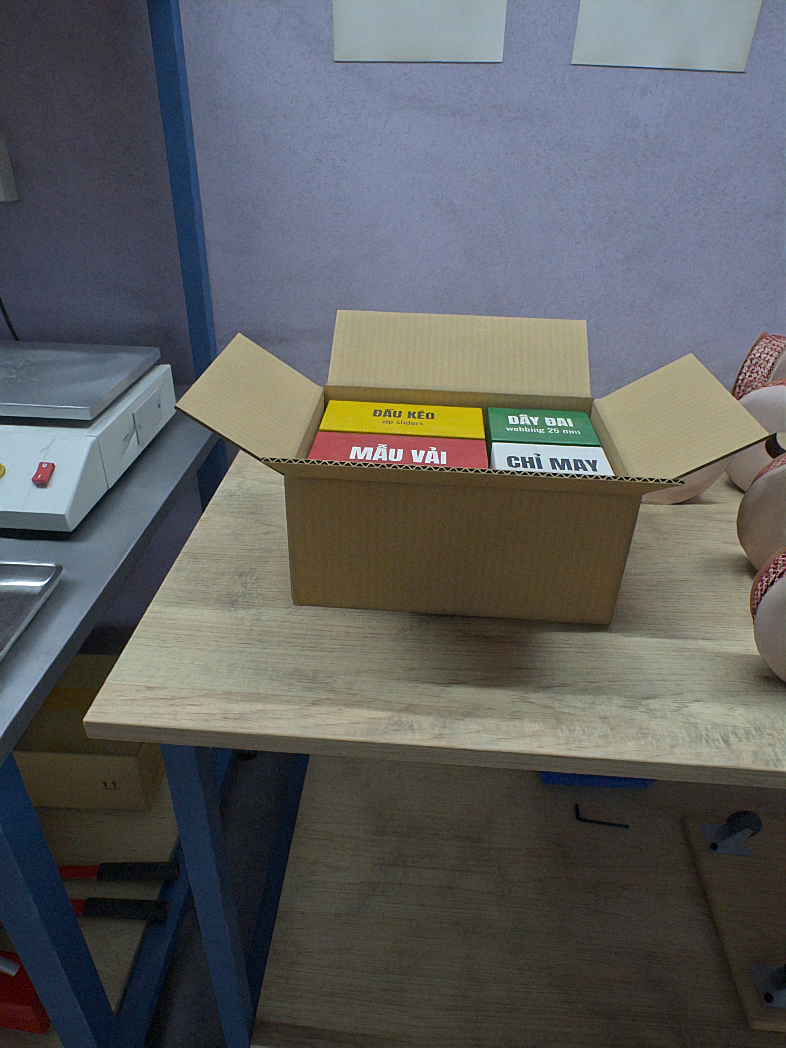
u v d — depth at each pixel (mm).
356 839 1084
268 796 1376
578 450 634
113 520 740
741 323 1003
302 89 888
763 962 926
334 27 851
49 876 630
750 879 1025
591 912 995
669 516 775
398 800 1146
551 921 983
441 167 924
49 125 930
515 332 751
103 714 510
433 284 1004
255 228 980
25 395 759
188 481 853
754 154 891
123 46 877
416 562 589
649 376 689
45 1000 701
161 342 1078
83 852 1076
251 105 901
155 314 1055
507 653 577
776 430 772
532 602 603
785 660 536
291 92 891
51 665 555
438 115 893
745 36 828
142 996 918
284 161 933
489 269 988
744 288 977
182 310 1049
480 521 564
